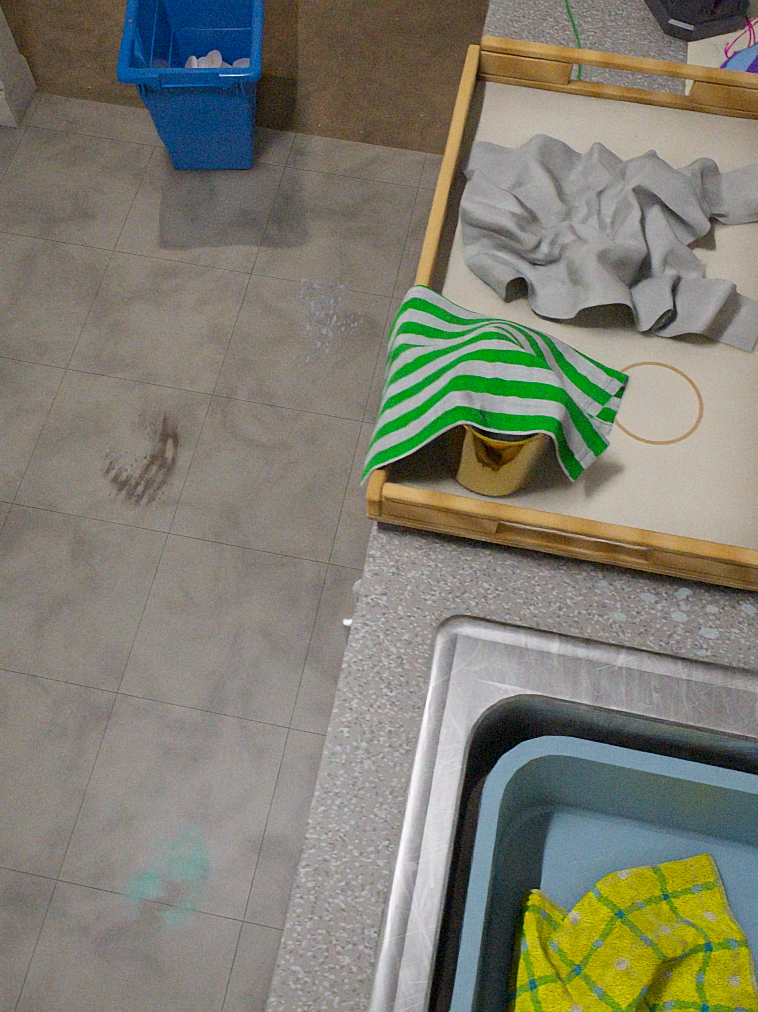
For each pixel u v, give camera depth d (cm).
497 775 72.9
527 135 90.8
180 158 206.9
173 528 174.5
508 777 72.9
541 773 77.2
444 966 79.5
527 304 82.5
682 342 80.9
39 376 188.3
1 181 209.4
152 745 158.0
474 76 89.9
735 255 84.8
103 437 182.5
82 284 197.7
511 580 74.9
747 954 78.9
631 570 75.2
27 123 216.7
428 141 214.7
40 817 153.2
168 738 158.5
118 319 194.1
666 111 92.1
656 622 73.4
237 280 198.3
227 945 145.4
